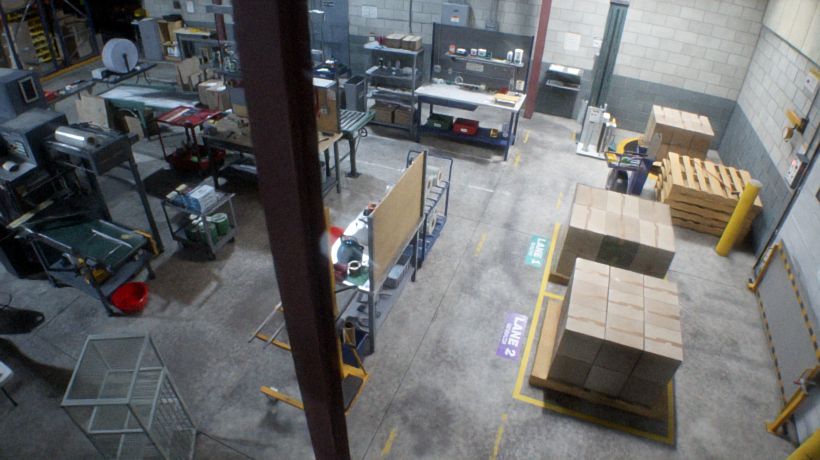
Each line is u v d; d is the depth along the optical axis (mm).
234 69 5795
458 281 5118
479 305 4831
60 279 4601
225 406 3772
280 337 4410
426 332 4521
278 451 3477
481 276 5192
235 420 3672
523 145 7875
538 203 6426
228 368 4089
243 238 5622
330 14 9614
